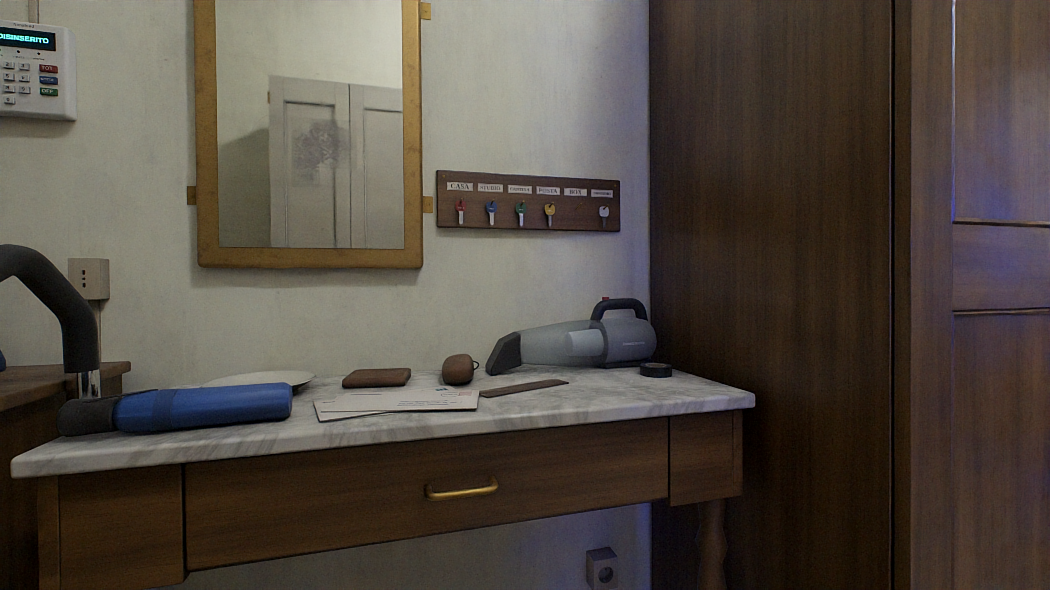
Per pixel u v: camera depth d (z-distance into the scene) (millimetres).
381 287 943
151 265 835
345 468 579
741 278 803
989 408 588
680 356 981
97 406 533
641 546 1111
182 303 849
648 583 1117
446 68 975
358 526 584
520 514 642
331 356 919
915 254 540
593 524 1076
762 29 750
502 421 619
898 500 555
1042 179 612
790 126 699
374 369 874
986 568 589
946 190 552
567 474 660
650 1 1082
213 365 863
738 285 810
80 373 644
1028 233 594
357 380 789
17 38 758
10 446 575
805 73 672
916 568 545
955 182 568
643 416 677
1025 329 605
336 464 576
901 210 548
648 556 1116
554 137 1042
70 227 802
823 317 648
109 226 818
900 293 550
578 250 1060
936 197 548
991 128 584
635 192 1098
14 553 579
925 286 545
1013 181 596
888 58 558
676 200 989
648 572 1117
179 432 558
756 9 762
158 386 840
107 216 817
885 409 566
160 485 527
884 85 563
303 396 736
